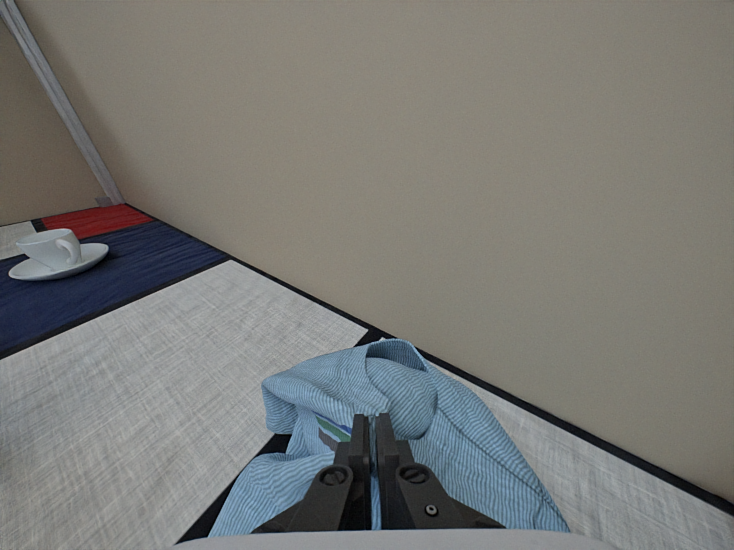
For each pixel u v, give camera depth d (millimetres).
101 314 311
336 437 138
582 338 158
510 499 136
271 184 276
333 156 208
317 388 144
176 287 360
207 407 207
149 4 257
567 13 102
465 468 148
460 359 230
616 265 131
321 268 295
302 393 143
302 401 142
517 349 189
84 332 284
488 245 166
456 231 174
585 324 153
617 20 95
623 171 113
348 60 163
